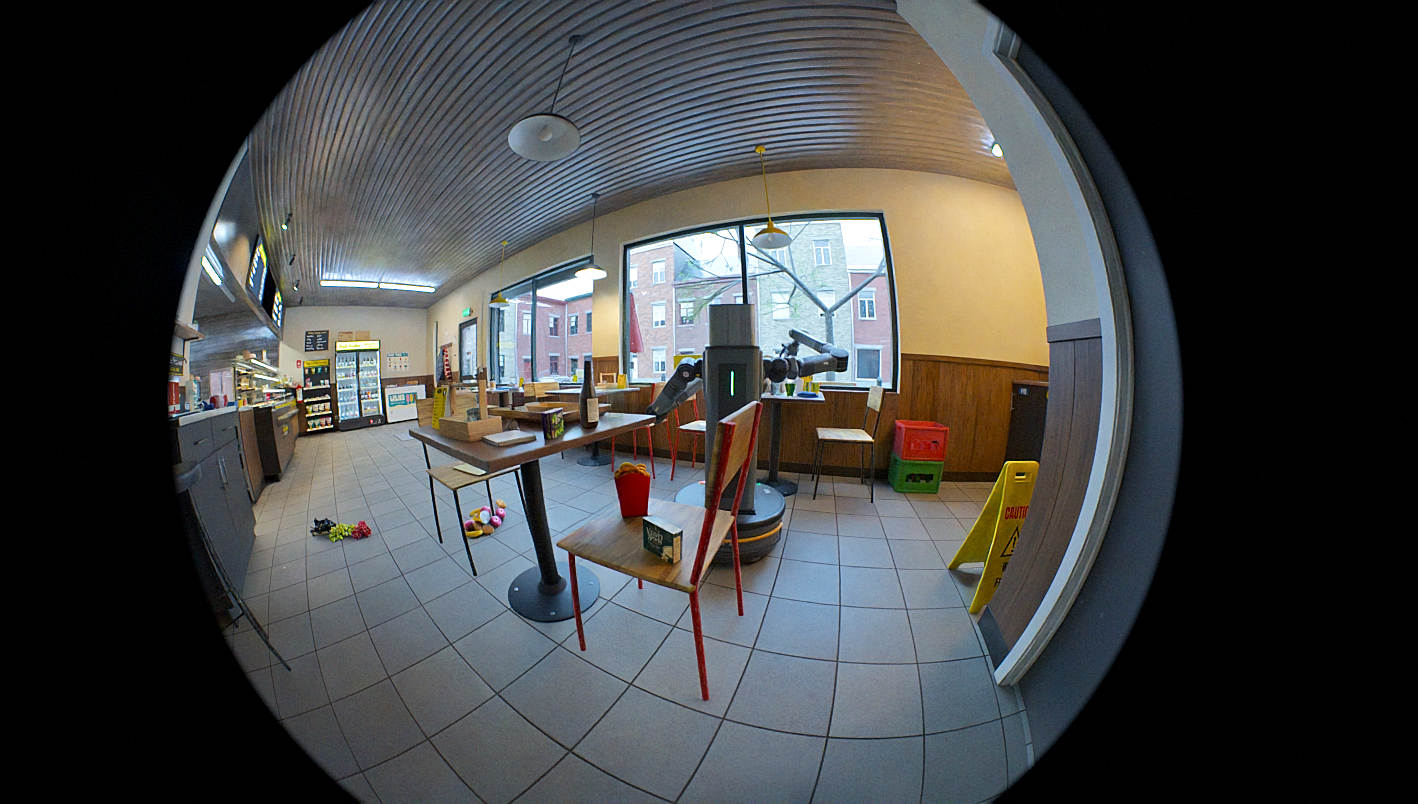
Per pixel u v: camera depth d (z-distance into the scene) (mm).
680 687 640
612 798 252
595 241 3245
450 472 1180
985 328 1602
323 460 2092
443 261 3593
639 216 2942
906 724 320
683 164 2206
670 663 739
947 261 1683
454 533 1394
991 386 1634
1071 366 313
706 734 466
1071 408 319
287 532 689
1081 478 249
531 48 703
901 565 1067
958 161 1197
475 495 1972
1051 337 390
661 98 1360
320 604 452
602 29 678
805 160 1956
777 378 1422
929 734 244
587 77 1069
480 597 937
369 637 482
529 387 3351
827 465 2413
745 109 1428
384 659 433
